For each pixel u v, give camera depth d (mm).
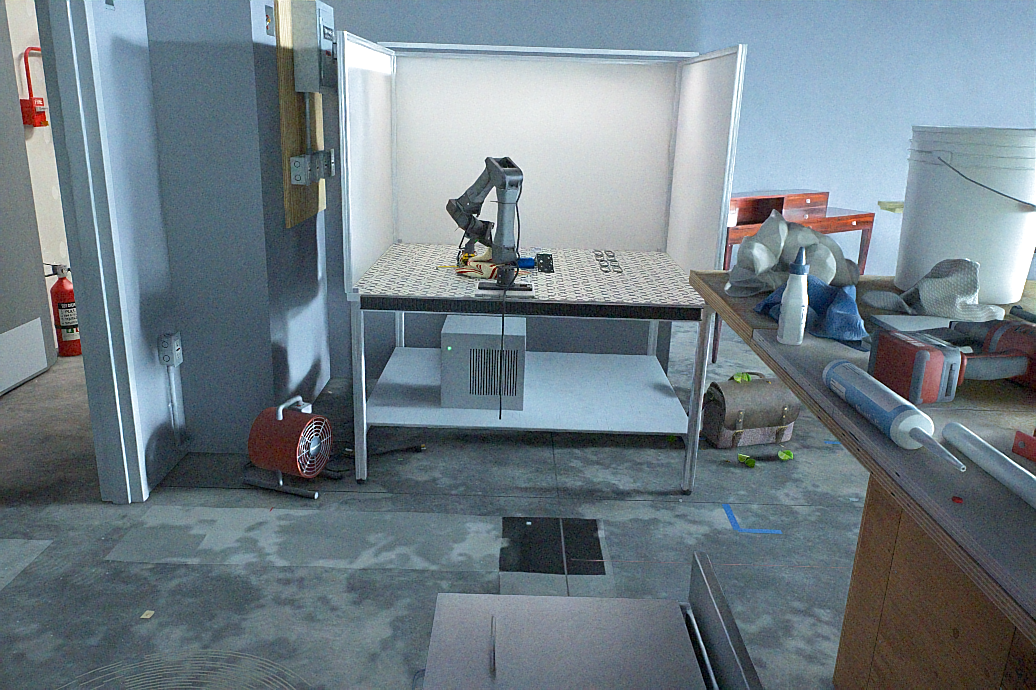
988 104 5180
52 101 2322
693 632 1348
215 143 2754
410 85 3427
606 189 3549
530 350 3926
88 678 1889
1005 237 1689
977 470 916
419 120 3469
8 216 3574
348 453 3118
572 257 3417
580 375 3419
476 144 3497
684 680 1217
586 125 3468
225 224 2836
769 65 5113
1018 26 5040
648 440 3349
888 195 5355
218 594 2222
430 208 3581
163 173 2784
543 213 3583
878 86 5149
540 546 2518
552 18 3476
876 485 1741
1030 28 5044
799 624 2177
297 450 2711
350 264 2633
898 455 950
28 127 3977
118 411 2596
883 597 1693
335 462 3050
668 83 3414
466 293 2710
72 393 3652
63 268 4061
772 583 2362
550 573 2375
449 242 3626
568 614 1365
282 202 3055
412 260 3238
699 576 1346
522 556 2459
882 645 1690
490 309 2644
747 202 4997
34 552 2393
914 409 963
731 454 3240
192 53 2667
